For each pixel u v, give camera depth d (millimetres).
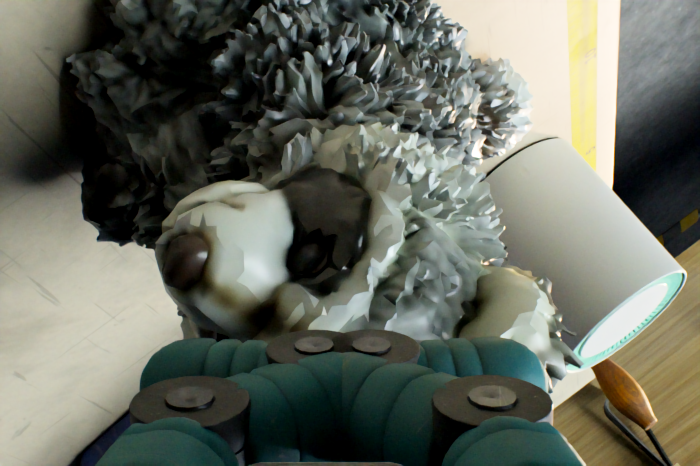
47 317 510
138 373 608
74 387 577
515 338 282
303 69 343
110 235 414
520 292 293
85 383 580
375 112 343
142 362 601
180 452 136
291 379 159
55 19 371
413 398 154
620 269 636
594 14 602
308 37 359
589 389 2678
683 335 2679
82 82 386
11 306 485
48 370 547
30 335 513
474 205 316
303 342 172
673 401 2621
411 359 167
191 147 377
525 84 561
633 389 803
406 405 154
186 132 377
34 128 406
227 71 358
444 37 424
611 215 659
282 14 351
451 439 146
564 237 651
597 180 683
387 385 158
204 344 174
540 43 591
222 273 283
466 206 318
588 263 641
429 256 295
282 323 284
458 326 294
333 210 299
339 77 347
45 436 600
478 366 169
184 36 365
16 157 413
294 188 305
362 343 172
